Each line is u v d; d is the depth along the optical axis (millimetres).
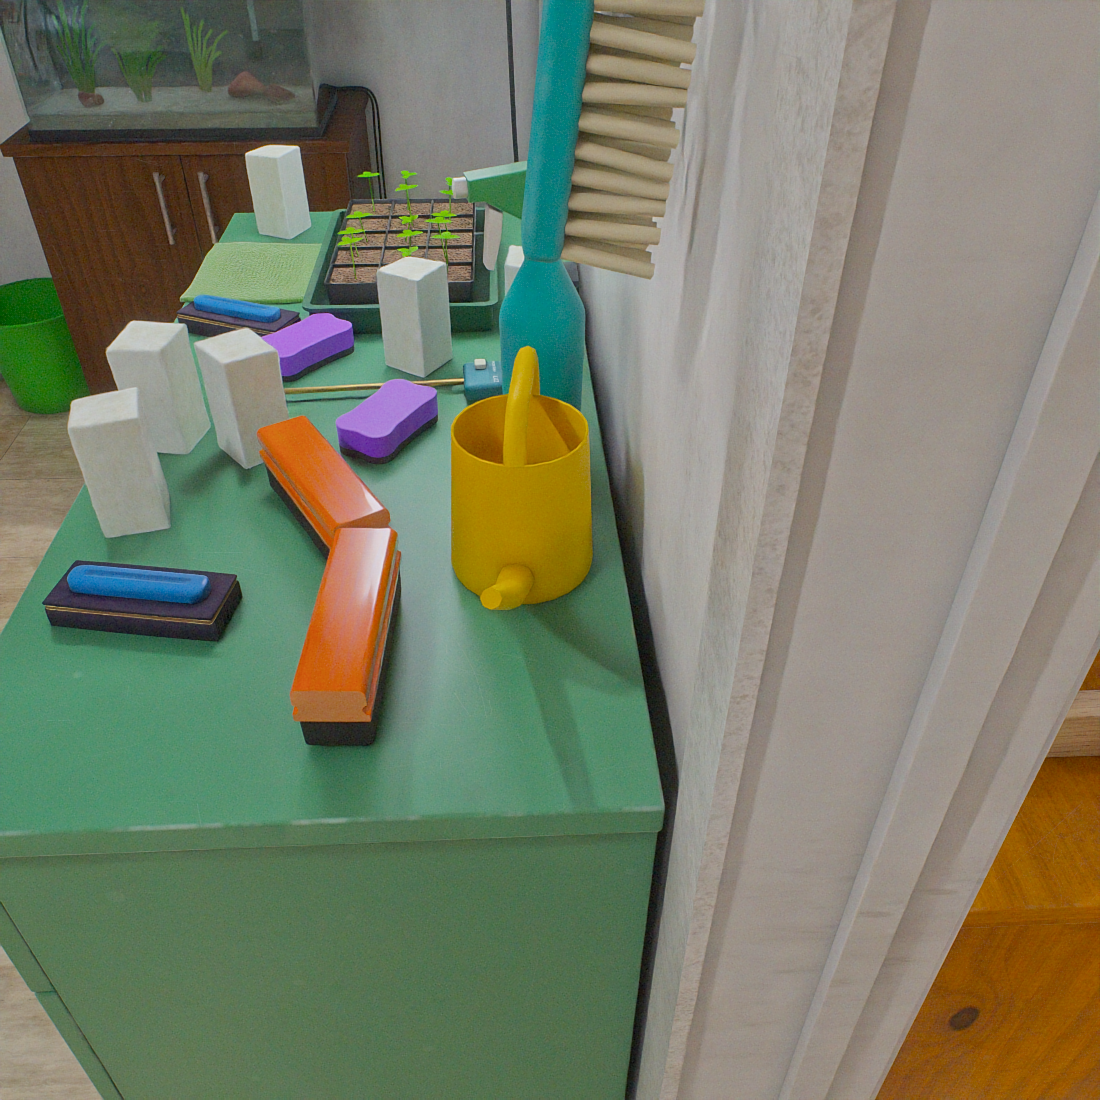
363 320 1065
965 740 453
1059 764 779
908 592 409
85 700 656
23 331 2402
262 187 1260
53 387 2525
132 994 719
